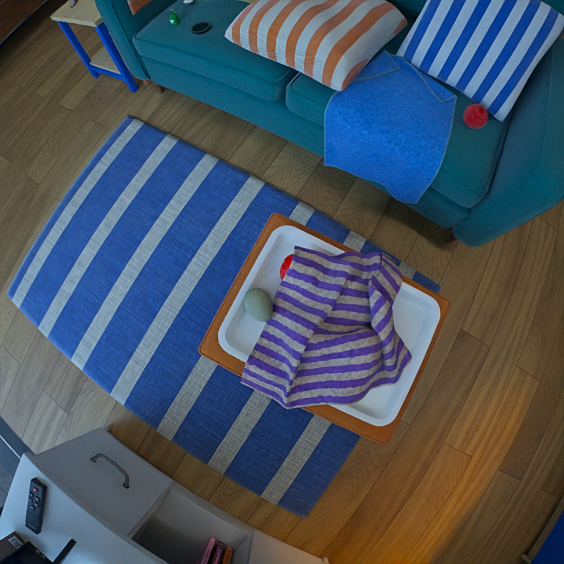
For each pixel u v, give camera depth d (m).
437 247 1.125
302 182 1.169
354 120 0.760
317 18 0.618
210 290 1.082
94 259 1.101
